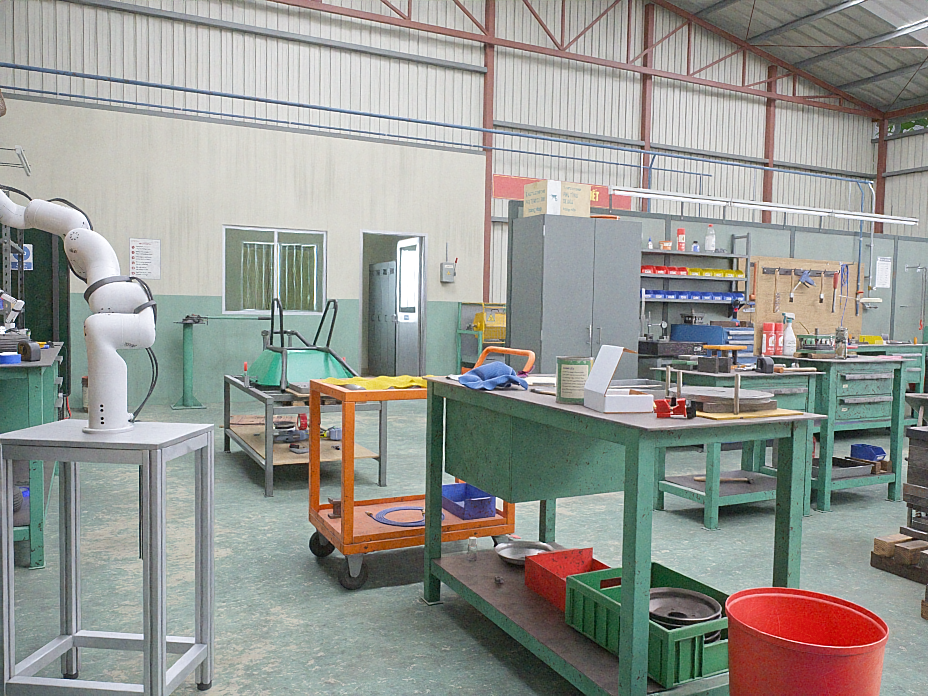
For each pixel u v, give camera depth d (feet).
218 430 22.020
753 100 39.662
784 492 6.631
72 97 25.858
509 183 33.501
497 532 10.600
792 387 13.499
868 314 25.360
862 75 39.999
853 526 13.233
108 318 6.592
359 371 30.587
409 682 7.437
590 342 18.439
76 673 7.383
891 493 15.097
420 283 31.930
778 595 6.062
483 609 8.129
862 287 25.023
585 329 18.520
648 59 36.076
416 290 32.081
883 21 34.796
